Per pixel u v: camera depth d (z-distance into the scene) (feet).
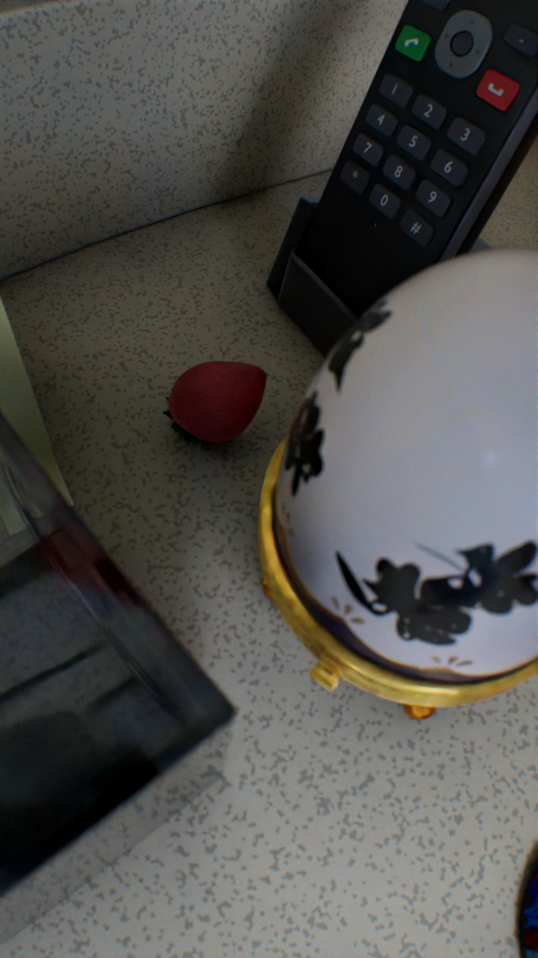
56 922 0.357
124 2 0.523
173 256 0.745
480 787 0.427
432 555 0.243
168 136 0.683
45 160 0.617
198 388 0.526
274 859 0.394
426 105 0.475
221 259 0.746
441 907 0.376
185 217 0.794
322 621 0.328
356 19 0.683
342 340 0.297
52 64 0.536
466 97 0.445
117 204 0.719
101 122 0.620
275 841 0.402
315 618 0.332
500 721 0.457
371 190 0.551
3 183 0.608
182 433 0.570
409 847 0.402
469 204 0.474
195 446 0.588
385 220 0.547
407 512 0.243
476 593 0.245
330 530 0.281
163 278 0.720
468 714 0.460
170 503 0.552
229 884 0.383
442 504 0.233
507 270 0.226
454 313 0.229
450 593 0.249
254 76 0.679
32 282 0.707
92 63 0.559
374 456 0.249
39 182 0.633
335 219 0.596
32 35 0.500
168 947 0.355
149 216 0.762
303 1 0.626
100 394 0.617
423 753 0.442
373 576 0.269
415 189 0.511
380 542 0.257
